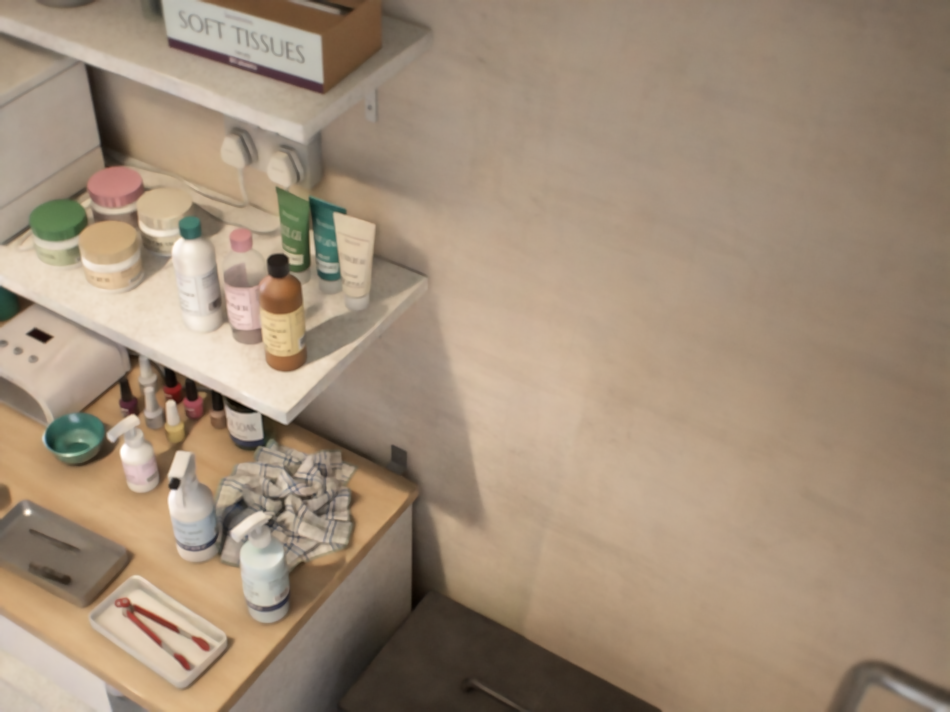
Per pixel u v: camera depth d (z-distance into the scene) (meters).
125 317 1.660
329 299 1.685
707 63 1.288
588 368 1.650
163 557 1.887
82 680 1.868
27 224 1.792
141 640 1.773
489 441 1.860
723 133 1.326
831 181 1.287
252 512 1.908
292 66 1.353
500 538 1.990
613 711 1.853
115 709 2.152
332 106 1.344
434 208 1.638
